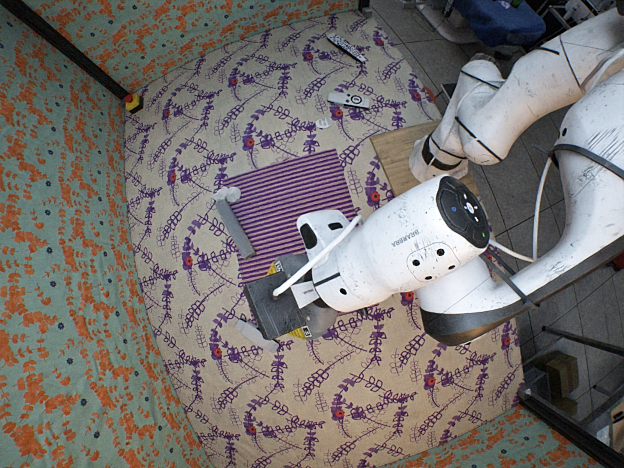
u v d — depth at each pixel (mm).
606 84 101
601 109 103
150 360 657
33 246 377
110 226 685
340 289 237
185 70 870
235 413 677
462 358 645
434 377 646
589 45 155
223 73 845
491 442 505
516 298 174
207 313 728
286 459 640
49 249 422
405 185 713
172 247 765
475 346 646
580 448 322
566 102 225
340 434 643
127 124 862
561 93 217
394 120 761
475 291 206
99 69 663
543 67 217
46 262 405
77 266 502
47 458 234
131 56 700
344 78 796
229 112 813
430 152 583
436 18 1772
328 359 684
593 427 531
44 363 318
